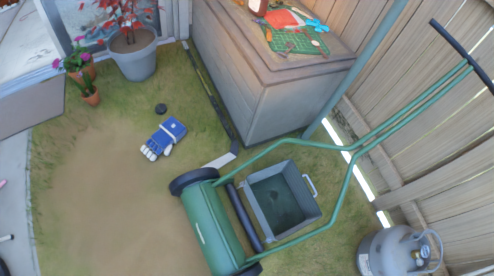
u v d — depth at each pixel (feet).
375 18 2.895
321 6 3.838
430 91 1.861
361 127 3.834
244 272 2.408
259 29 3.004
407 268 2.333
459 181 2.277
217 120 4.422
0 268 1.930
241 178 3.882
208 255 2.687
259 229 3.463
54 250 2.568
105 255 2.775
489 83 1.436
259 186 3.839
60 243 2.660
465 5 1.568
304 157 4.306
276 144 2.801
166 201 3.446
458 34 1.808
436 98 1.818
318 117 3.765
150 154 3.683
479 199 1.971
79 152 3.545
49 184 3.099
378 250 2.689
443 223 2.588
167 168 3.742
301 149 4.393
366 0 2.896
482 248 1.890
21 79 4.089
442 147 2.478
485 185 1.876
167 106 4.403
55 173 3.230
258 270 2.529
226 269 2.549
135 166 3.647
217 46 3.840
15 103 3.688
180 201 3.491
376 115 3.553
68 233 2.785
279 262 3.216
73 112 3.938
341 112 4.223
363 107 3.786
